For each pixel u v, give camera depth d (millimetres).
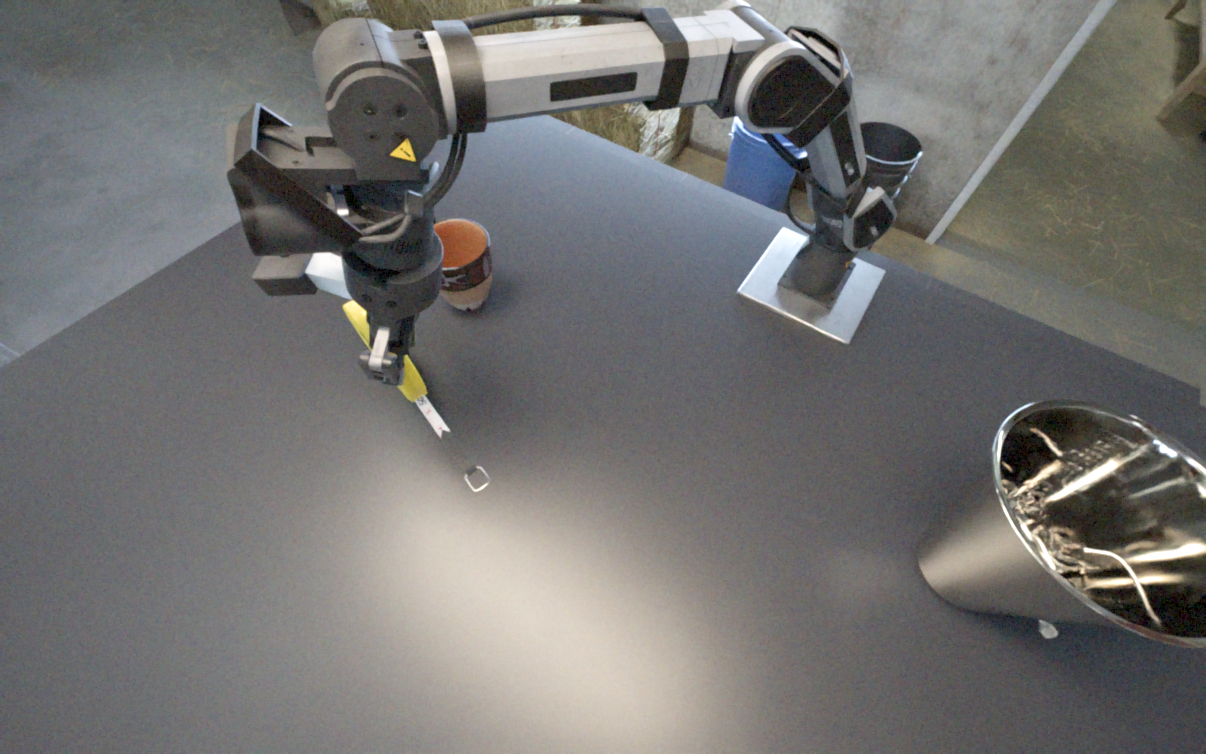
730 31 350
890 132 1776
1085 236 2066
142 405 588
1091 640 475
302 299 680
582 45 318
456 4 1924
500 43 310
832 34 1712
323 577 490
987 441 586
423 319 666
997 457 369
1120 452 403
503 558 504
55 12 2927
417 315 491
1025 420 397
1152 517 396
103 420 576
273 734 423
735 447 575
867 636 473
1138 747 431
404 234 348
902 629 477
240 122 297
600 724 431
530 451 567
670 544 515
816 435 586
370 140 285
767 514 534
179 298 677
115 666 447
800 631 474
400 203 340
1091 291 1899
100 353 626
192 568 492
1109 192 2227
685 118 2173
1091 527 435
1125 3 3319
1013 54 1497
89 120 2355
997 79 1557
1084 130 2491
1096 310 1847
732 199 818
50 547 500
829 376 631
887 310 692
